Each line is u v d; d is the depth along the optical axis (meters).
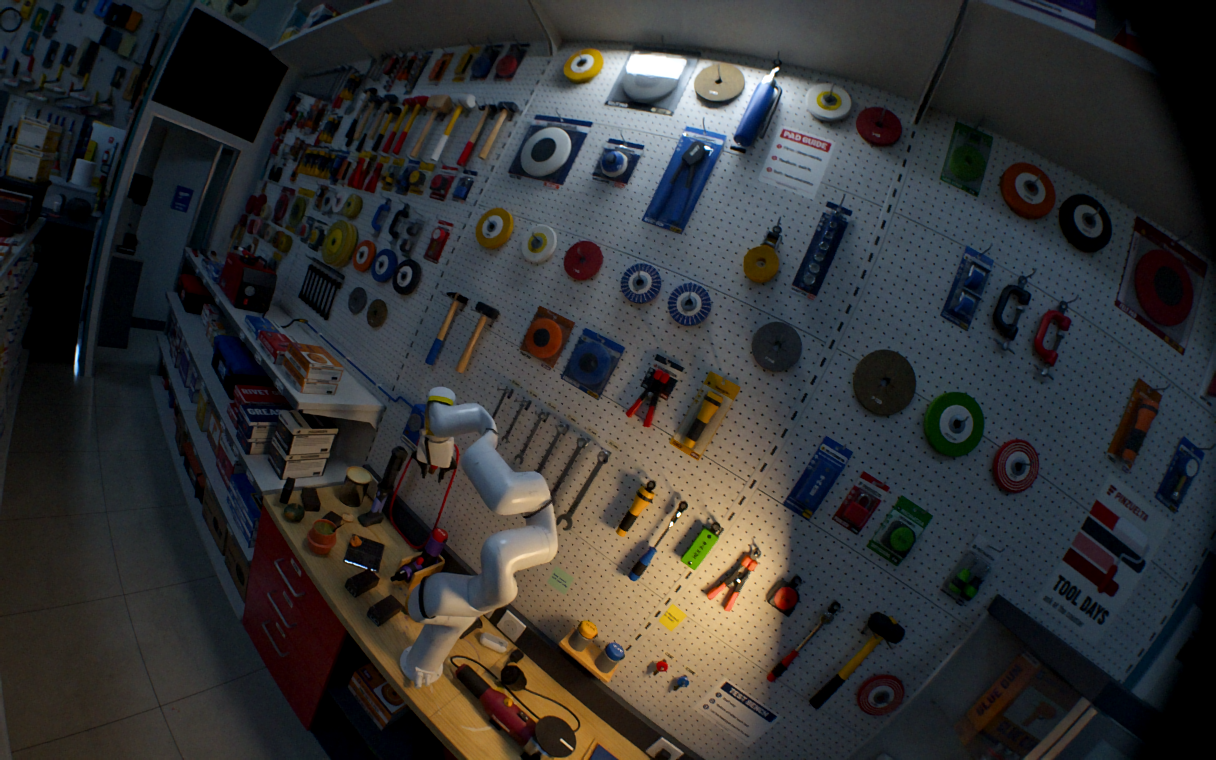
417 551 1.426
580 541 1.124
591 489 1.114
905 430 0.688
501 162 1.331
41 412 1.764
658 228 1.029
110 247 2.103
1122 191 0.308
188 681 1.167
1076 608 0.387
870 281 0.735
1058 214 0.439
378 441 1.612
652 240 1.039
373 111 1.809
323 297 1.879
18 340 1.533
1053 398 0.475
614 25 1.010
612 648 0.976
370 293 1.686
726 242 0.930
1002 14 0.283
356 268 1.712
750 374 0.897
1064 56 0.243
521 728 0.837
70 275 2.050
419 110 1.565
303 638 1.143
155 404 2.590
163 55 1.694
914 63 0.530
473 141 1.380
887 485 0.705
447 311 1.432
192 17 1.678
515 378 1.265
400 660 0.946
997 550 0.510
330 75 2.161
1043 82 0.316
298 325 2.014
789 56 0.770
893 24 0.481
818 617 0.763
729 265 0.926
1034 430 0.503
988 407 0.574
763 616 0.838
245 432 1.394
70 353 2.272
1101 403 0.397
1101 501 0.383
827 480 0.761
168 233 3.480
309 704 1.149
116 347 2.890
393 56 1.773
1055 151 0.402
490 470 0.776
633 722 0.962
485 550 0.708
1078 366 0.435
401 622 1.083
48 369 2.098
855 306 0.757
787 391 0.847
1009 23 0.286
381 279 1.607
